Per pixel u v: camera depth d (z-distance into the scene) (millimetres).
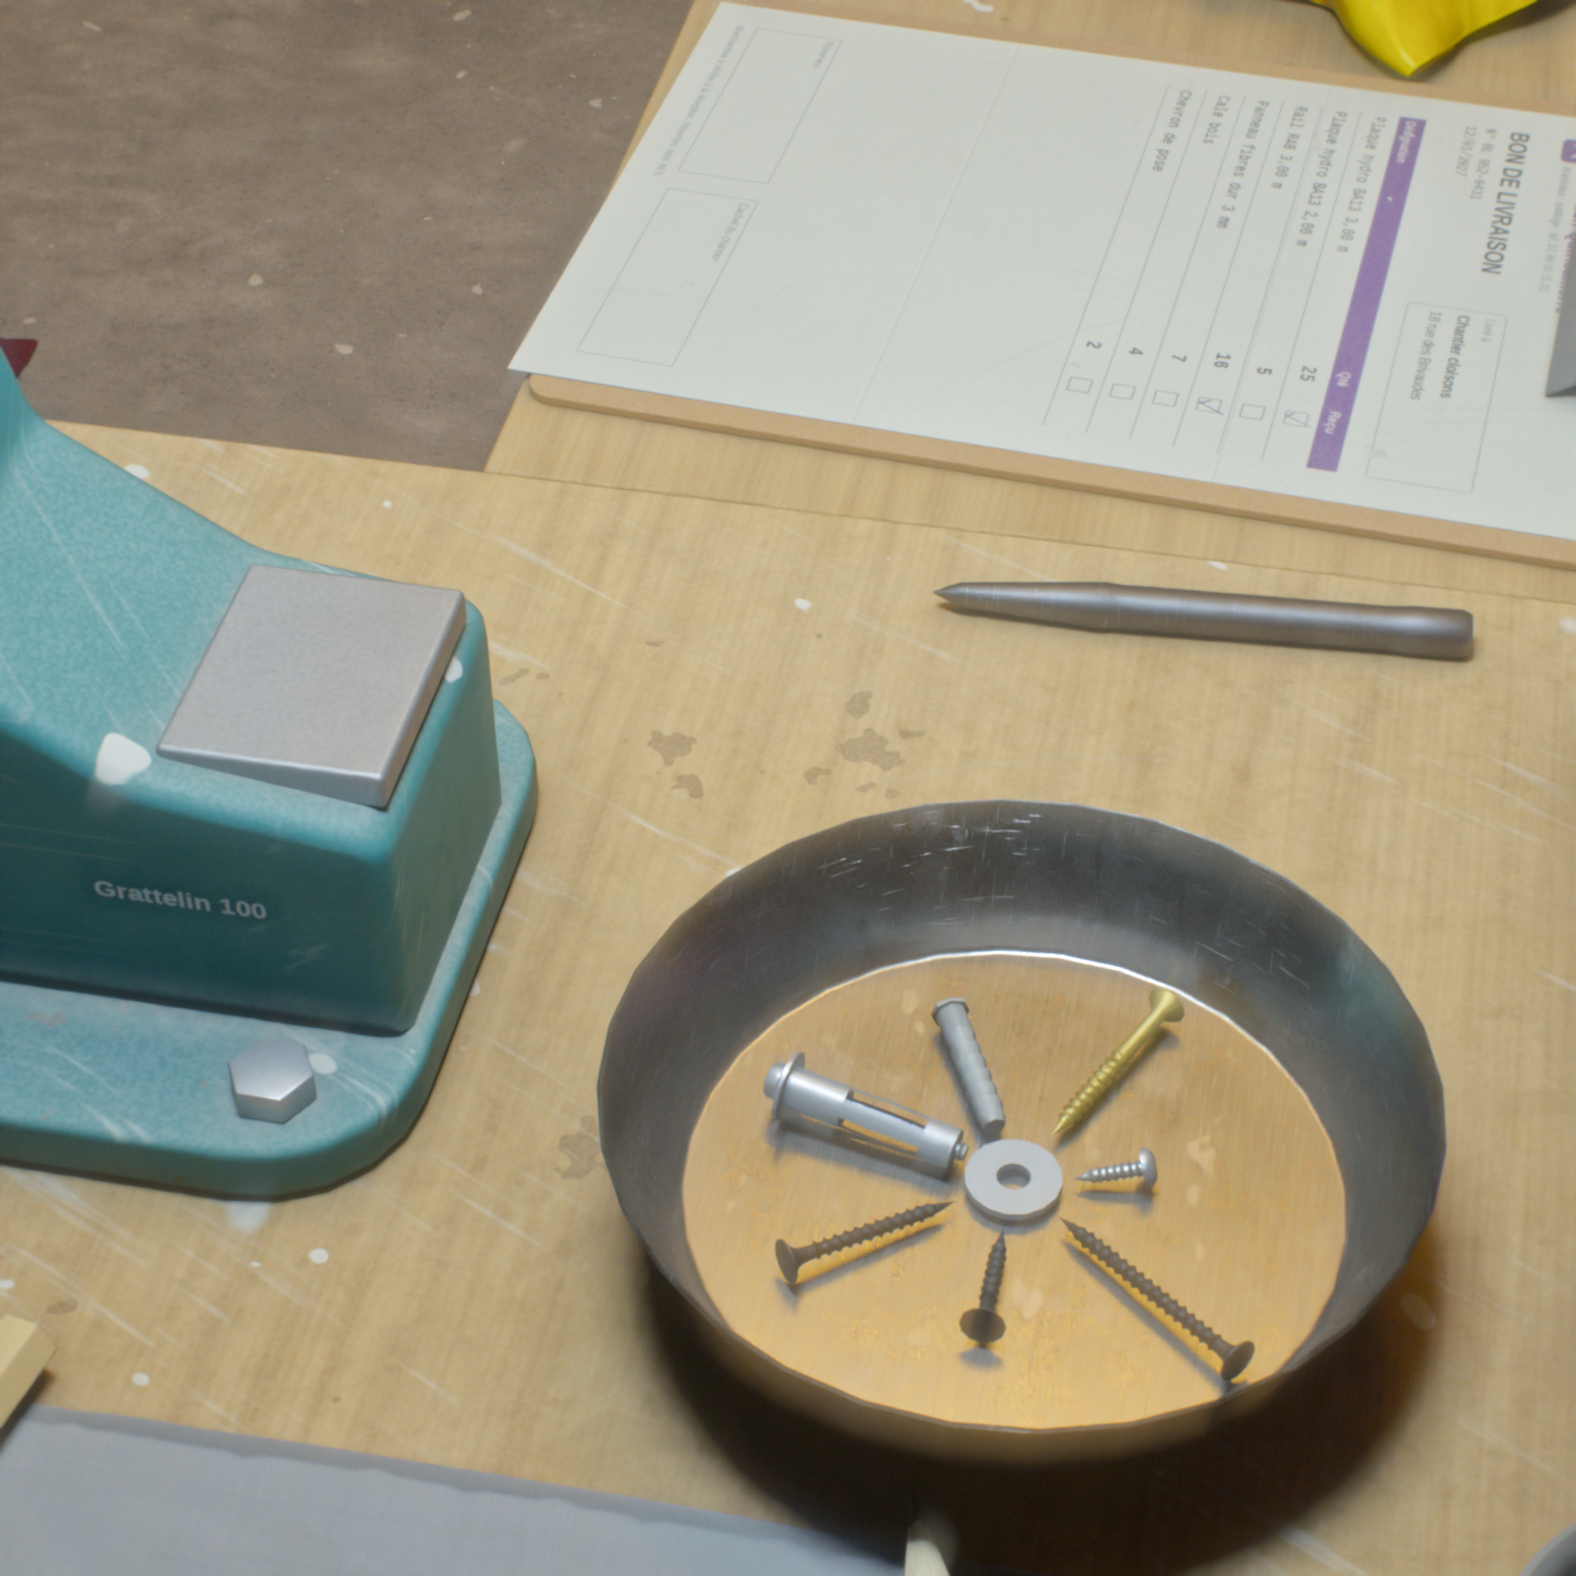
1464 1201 615
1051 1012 632
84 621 611
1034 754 707
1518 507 862
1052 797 697
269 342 2317
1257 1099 615
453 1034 648
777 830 690
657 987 606
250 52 2612
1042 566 755
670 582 752
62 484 628
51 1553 558
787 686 724
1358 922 669
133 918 619
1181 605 730
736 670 729
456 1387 585
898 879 637
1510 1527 561
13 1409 573
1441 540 853
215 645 621
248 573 637
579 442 891
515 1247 608
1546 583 844
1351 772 702
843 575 753
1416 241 955
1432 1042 644
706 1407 581
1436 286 938
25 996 637
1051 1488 568
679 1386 585
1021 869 639
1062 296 935
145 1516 564
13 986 639
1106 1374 568
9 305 2353
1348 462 877
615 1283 602
